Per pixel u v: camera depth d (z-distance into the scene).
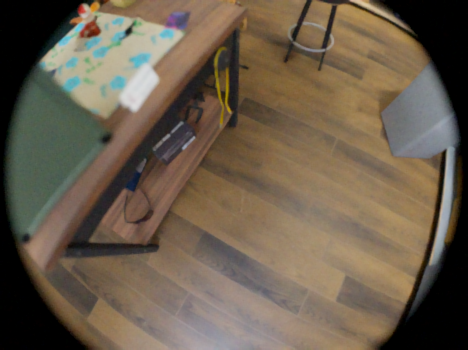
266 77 1.514
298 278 1.046
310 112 1.403
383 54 1.634
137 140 0.501
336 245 1.100
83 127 0.377
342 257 1.077
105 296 1.012
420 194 1.191
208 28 0.617
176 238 1.123
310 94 1.458
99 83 0.544
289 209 1.173
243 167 1.265
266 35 1.688
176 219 1.159
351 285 1.024
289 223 1.146
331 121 1.377
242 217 1.160
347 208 1.171
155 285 1.038
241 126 1.367
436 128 0.912
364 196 1.194
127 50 0.589
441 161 1.271
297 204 1.183
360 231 1.123
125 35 0.616
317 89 1.474
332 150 1.301
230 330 0.962
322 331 0.949
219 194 1.207
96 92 0.532
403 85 1.508
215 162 1.278
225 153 1.299
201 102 1.207
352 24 1.778
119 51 0.588
